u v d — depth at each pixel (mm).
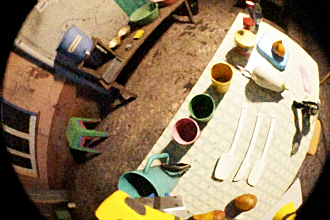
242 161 325
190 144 408
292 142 251
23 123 574
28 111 638
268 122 319
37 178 723
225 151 358
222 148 365
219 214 253
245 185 293
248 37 336
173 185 314
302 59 265
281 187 214
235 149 347
